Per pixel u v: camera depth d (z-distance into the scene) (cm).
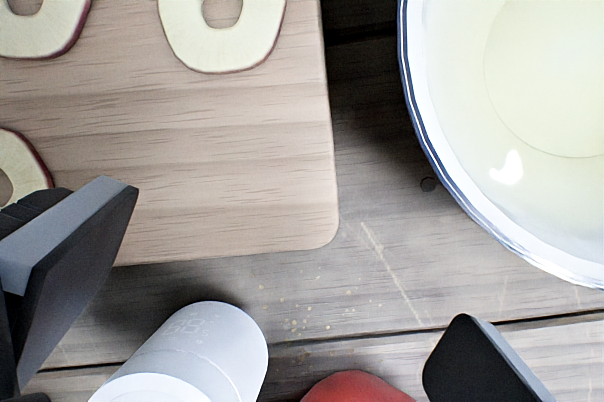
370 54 20.6
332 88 20.8
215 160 19.8
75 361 22.9
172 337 16.2
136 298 22.4
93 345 22.8
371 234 21.6
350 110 20.9
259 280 22.1
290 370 22.5
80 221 5.8
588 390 22.0
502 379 7.9
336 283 21.9
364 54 20.6
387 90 20.7
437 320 21.9
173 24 18.6
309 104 19.3
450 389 9.1
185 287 22.2
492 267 21.5
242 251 20.2
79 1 18.6
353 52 20.6
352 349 22.2
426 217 21.4
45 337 5.5
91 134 19.9
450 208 21.3
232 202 20.0
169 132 19.7
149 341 16.6
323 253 21.8
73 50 19.5
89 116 19.8
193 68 18.9
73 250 5.2
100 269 7.4
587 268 14.2
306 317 22.2
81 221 5.8
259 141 19.6
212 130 19.6
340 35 20.8
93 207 6.3
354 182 21.3
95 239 6.1
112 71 19.5
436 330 22.5
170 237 20.3
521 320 22.3
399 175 21.2
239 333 18.2
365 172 21.2
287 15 18.9
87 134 19.9
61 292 5.4
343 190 21.4
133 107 19.6
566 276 14.1
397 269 21.7
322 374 22.5
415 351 22.1
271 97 19.4
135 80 19.5
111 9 19.2
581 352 21.8
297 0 18.9
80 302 6.8
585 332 21.7
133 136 19.8
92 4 19.2
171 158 19.8
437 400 9.3
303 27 19.0
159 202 20.1
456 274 21.6
